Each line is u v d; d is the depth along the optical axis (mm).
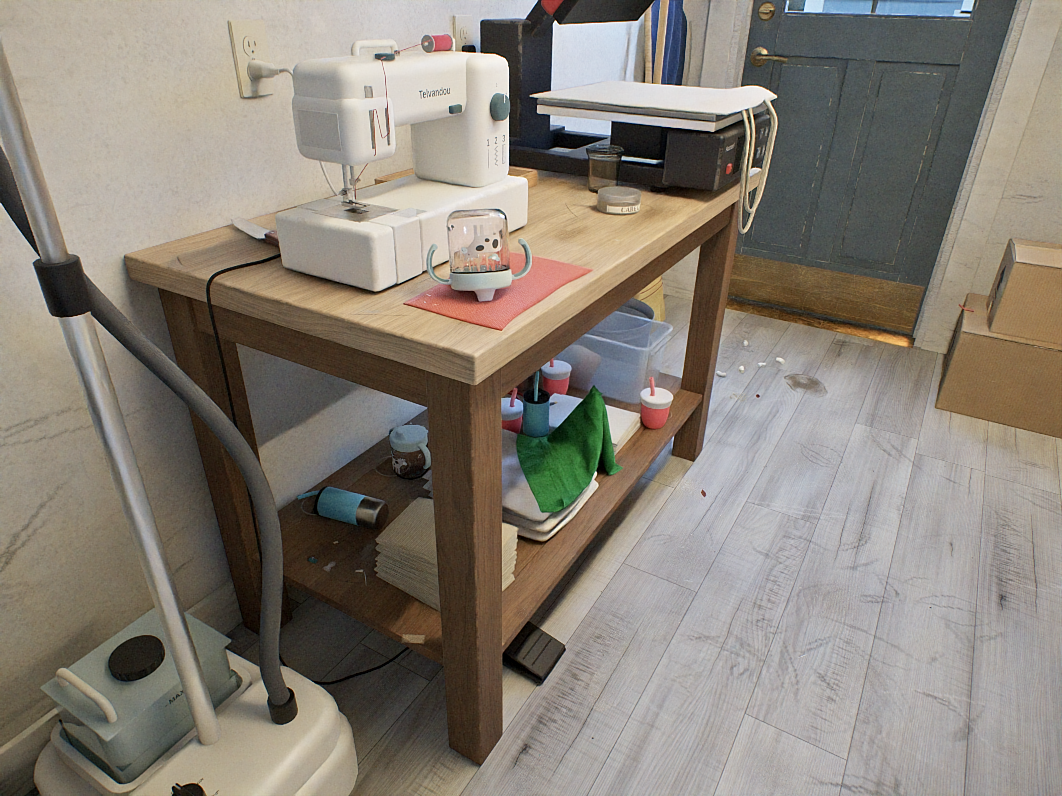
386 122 918
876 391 2422
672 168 1407
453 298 940
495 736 1243
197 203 1164
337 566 1329
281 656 1418
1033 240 2413
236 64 1154
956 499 1904
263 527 942
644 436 1739
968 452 2104
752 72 2702
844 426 2220
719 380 2472
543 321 919
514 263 1065
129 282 1101
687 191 1484
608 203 1308
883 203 2668
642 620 1516
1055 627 1519
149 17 1022
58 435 1069
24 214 734
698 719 1311
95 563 1179
